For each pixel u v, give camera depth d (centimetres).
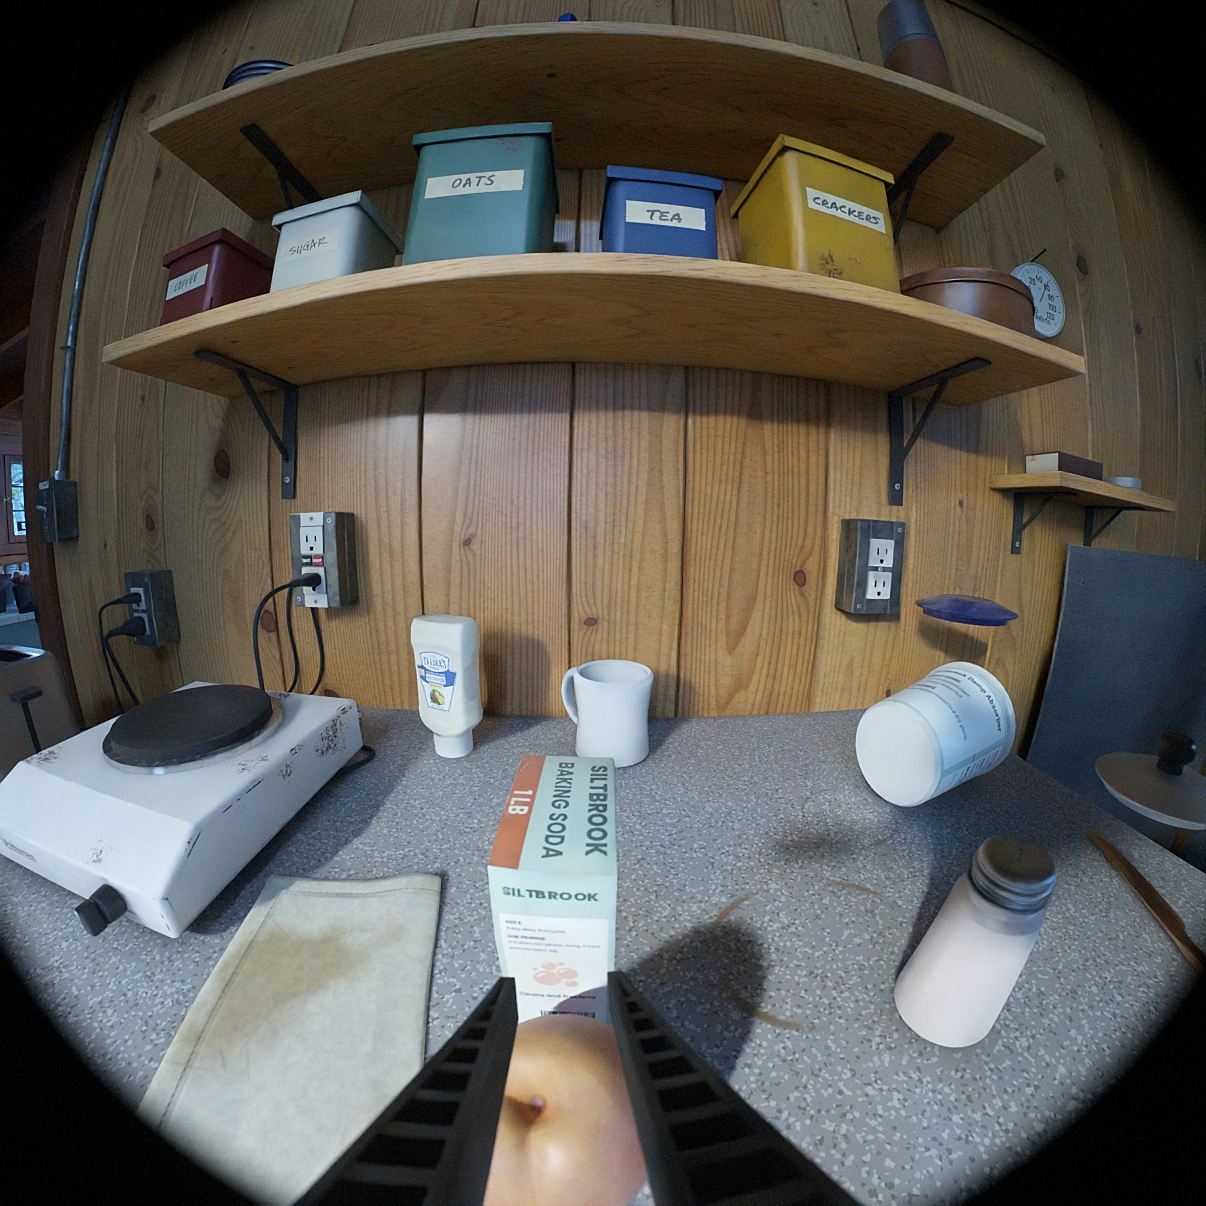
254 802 24.6
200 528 51.1
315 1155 8.5
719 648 55.1
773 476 51.9
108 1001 11.2
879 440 51.2
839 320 32.8
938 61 28.4
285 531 51.6
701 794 38.8
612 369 49.5
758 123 34.4
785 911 24.2
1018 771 35.9
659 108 33.7
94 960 12.8
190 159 28.8
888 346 36.2
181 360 32.7
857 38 39.4
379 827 31.5
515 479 51.4
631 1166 7.6
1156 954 12.7
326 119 30.0
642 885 27.5
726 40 24.3
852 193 30.2
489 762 43.7
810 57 24.5
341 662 54.6
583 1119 8.3
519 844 15.8
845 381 48.6
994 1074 10.7
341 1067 12.4
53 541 45.4
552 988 15.5
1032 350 29.4
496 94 31.1
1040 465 45.5
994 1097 9.8
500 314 35.5
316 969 17.4
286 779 28.7
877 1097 11.5
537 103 32.9
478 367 49.1
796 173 29.3
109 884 14.9
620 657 55.0
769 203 33.2
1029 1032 12.0
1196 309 45.8
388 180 42.5
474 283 29.5
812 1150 9.9
